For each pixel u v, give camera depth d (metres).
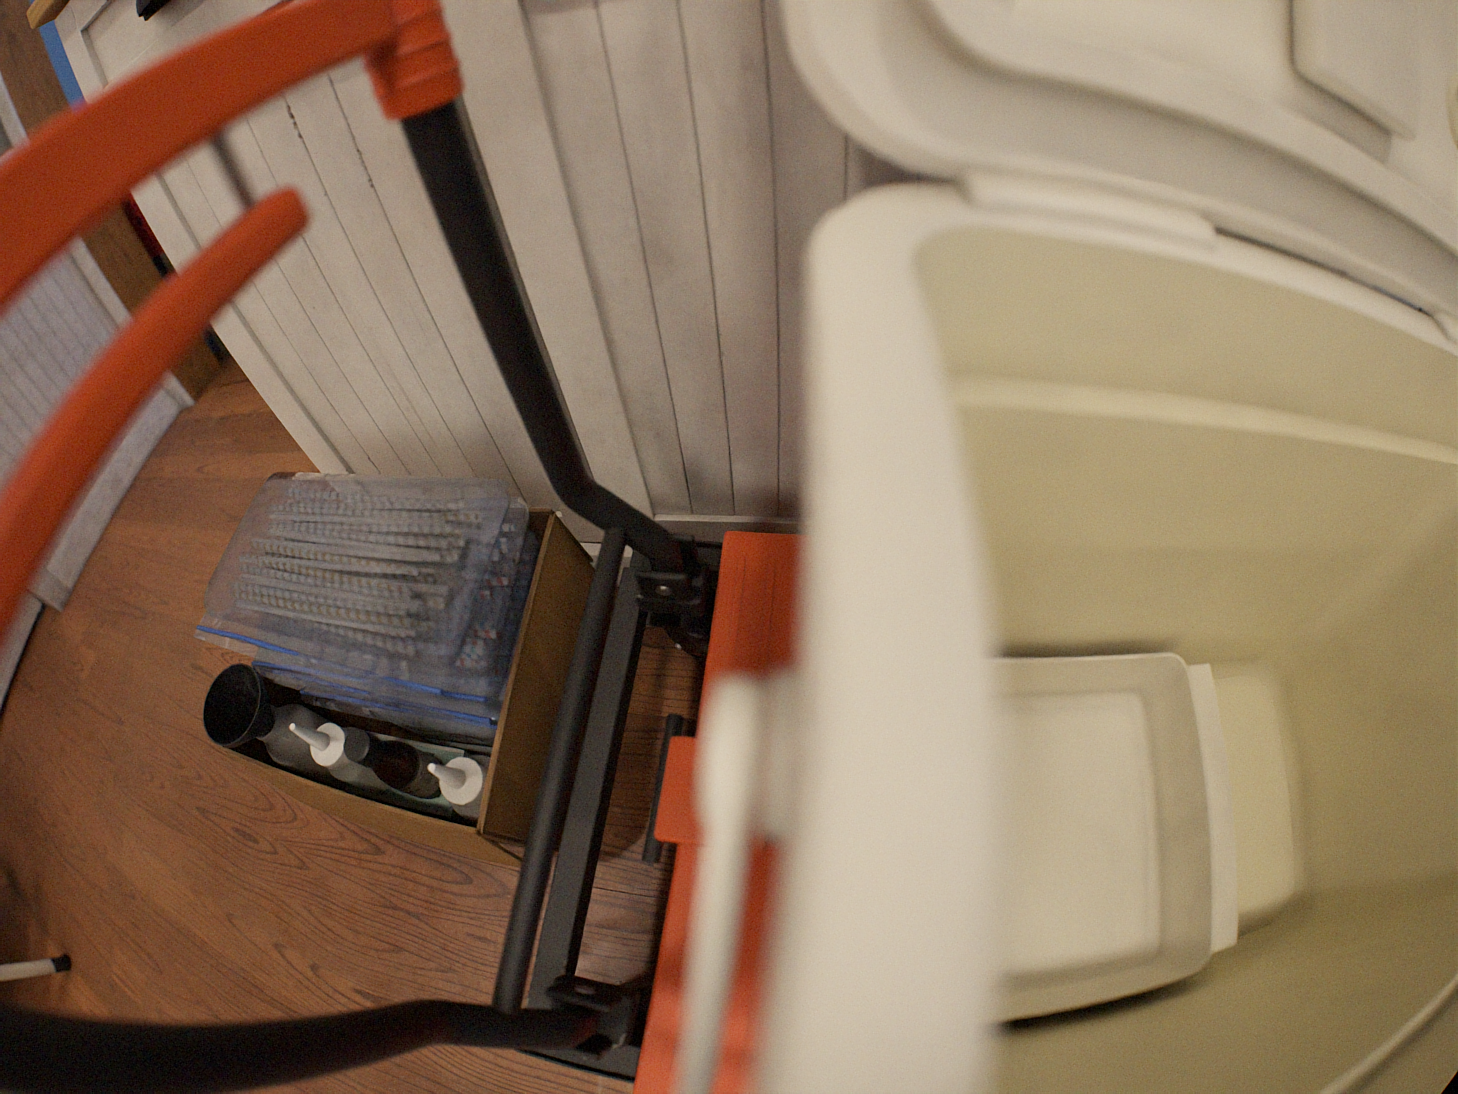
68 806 0.525
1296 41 0.070
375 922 0.464
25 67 0.429
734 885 0.082
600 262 0.363
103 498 0.951
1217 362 0.138
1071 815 0.261
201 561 0.831
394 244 0.361
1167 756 0.248
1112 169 0.119
